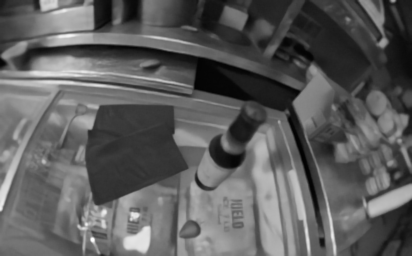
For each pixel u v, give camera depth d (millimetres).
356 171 546
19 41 183
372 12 304
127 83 368
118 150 295
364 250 1162
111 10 365
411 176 1255
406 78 2468
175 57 485
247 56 497
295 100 624
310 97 536
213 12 647
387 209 345
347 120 530
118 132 318
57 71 270
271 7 494
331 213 362
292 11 389
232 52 475
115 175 266
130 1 371
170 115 400
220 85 699
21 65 208
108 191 243
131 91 399
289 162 444
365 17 328
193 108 440
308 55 818
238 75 654
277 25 453
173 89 403
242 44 559
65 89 314
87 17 278
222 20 687
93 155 265
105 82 377
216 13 652
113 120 331
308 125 535
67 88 319
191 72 459
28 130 198
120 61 389
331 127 461
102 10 313
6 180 110
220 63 600
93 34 325
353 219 375
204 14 654
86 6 243
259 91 734
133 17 464
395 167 687
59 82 312
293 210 354
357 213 398
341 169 503
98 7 283
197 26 551
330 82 530
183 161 339
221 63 600
